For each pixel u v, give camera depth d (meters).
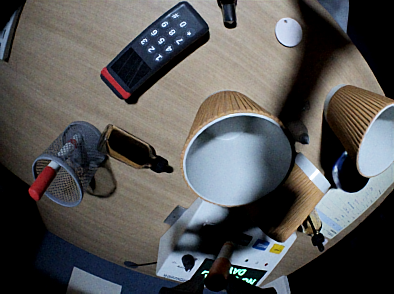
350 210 0.393
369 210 0.408
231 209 0.341
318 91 0.247
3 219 0.354
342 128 0.205
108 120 0.272
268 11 0.194
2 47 0.172
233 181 0.226
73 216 0.394
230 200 0.206
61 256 0.420
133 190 0.342
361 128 0.163
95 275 0.445
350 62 0.218
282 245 0.384
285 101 0.258
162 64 0.211
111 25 0.202
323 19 0.191
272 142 0.212
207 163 0.236
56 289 0.337
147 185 0.336
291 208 0.250
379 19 0.671
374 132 0.217
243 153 0.255
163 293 0.100
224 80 0.245
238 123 0.273
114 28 0.204
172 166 0.314
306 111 0.264
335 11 0.312
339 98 0.216
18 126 0.269
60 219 0.407
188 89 0.251
